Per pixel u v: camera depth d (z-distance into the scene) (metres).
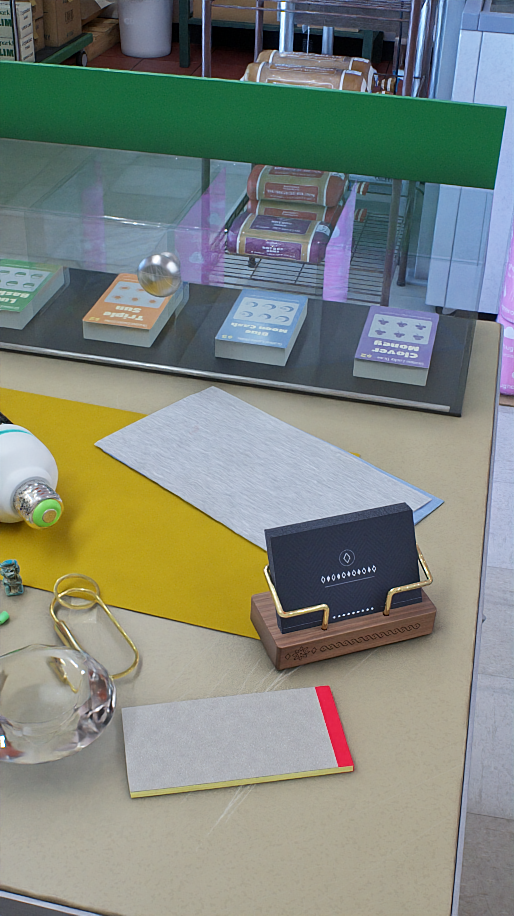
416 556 0.613
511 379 2.610
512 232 2.558
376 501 0.724
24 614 0.627
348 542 0.598
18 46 4.391
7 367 0.870
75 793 0.521
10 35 4.426
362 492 0.732
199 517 0.709
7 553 0.671
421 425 0.815
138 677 0.588
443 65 2.849
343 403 0.839
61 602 0.626
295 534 0.587
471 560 0.681
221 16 5.087
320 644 0.591
